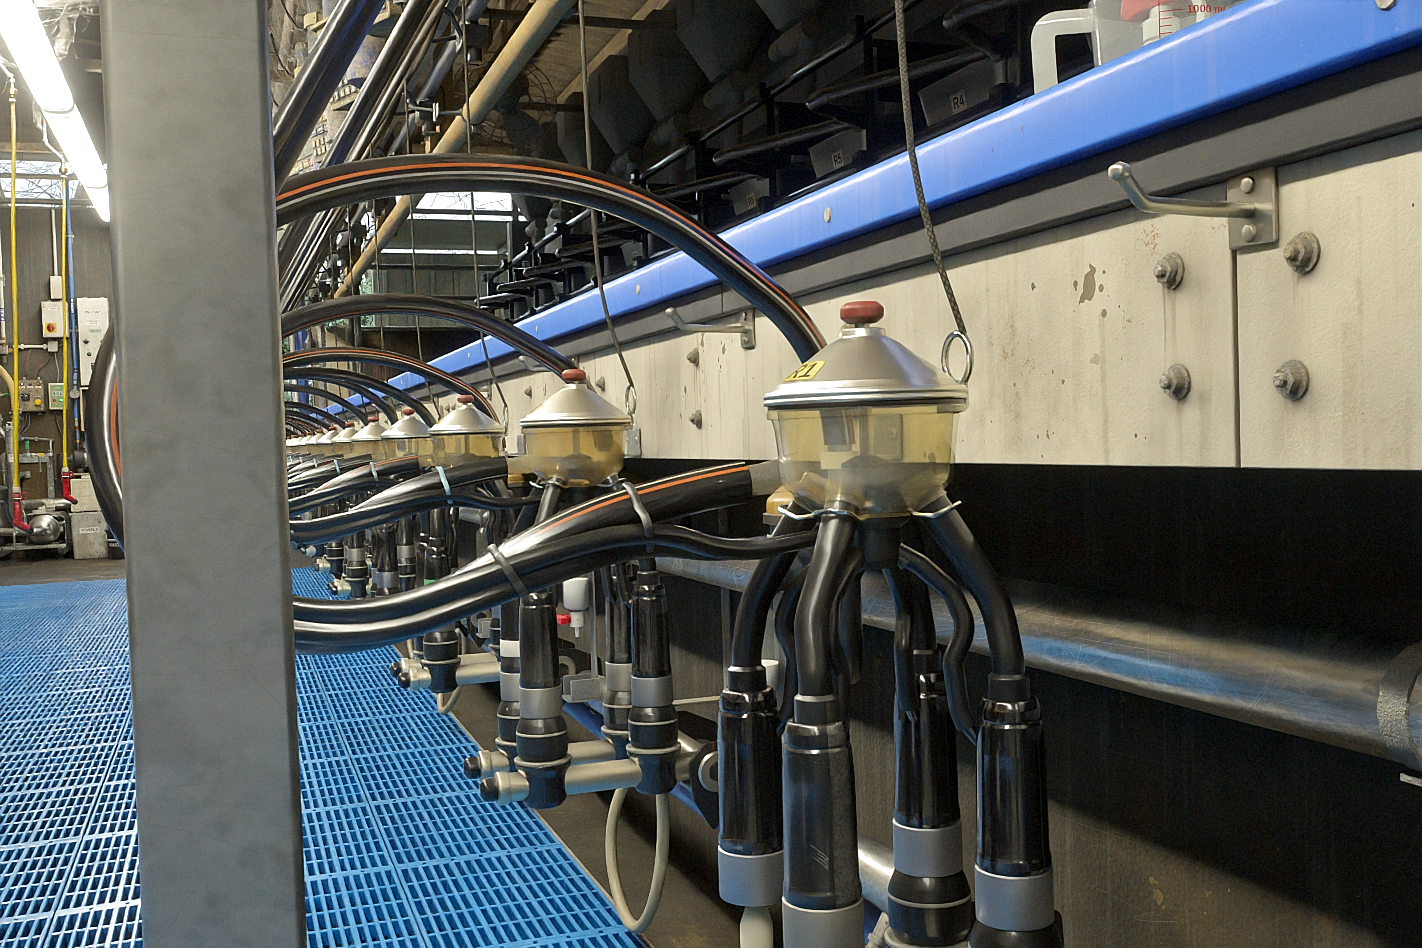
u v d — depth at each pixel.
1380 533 0.978
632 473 2.071
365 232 6.106
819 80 5.383
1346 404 0.683
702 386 1.600
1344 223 0.679
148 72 0.211
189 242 0.213
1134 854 1.264
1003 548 1.456
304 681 3.983
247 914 0.218
